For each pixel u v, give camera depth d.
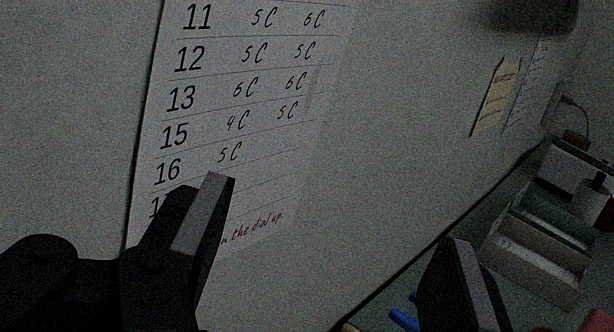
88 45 0.179
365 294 0.661
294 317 0.489
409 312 0.644
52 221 0.202
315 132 0.344
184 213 0.117
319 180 0.390
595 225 1.068
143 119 0.216
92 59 0.184
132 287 0.084
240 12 0.236
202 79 0.236
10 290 0.074
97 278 0.090
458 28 0.482
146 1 0.191
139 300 0.082
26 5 0.151
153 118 0.221
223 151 0.275
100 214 0.224
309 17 0.281
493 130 0.842
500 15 0.579
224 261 0.333
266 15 0.252
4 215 0.180
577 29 1.213
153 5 0.195
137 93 0.210
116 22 0.185
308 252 0.439
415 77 0.449
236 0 0.230
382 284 0.710
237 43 0.245
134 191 0.231
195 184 0.268
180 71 0.222
